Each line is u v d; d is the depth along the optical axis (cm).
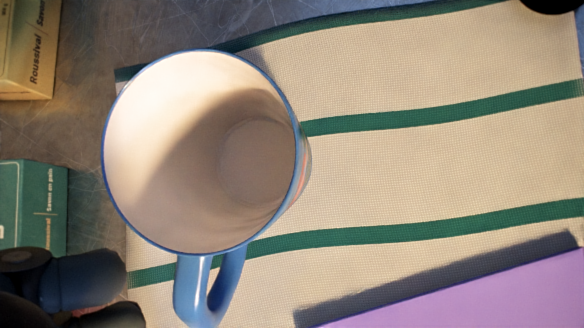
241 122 31.6
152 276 32.3
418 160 30.4
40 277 12.9
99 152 34.2
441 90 30.7
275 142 31.4
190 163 28.9
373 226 30.4
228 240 22.3
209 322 24.5
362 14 32.2
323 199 31.1
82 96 35.0
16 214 29.6
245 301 31.1
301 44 32.6
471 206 29.5
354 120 31.4
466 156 30.0
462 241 29.4
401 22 31.7
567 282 27.2
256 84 23.7
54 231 32.5
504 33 30.5
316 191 31.2
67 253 33.6
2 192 30.0
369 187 30.7
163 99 24.2
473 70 30.5
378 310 28.7
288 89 32.4
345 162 31.2
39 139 35.1
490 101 30.1
